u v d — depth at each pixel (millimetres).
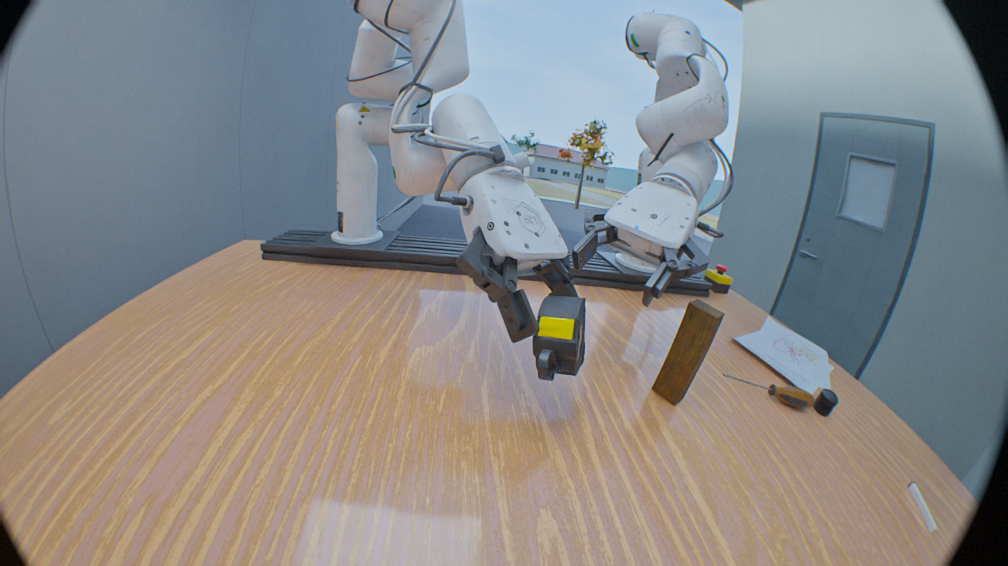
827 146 1015
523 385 344
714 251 2219
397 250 631
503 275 259
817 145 1093
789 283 1432
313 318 414
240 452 189
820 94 954
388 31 407
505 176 303
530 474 231
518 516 192
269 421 231
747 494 187
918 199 450
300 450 213
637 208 319
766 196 1614
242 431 210
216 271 511
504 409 304
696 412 306
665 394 329
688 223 285
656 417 301
